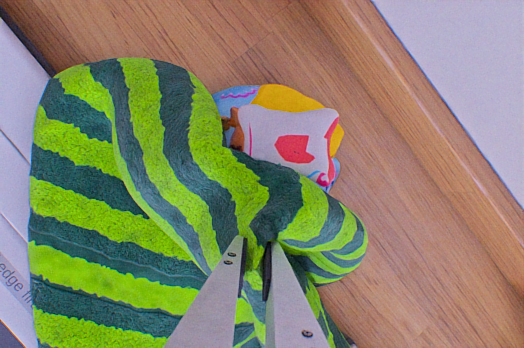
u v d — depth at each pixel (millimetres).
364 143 417
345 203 412
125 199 294
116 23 375
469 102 347
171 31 384
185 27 387
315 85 409
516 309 446
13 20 348
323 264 311
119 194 295
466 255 436
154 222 292
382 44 357
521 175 356
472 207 404
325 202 223
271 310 166
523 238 379
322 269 318
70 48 368
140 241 291
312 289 327
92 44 371
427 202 429
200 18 389
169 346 131
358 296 413
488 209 385
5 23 312
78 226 290
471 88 335
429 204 429
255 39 398
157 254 290
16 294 298
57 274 287
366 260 415
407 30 349
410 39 353
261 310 219
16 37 306
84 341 289
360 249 271
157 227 291
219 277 174
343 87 414
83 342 289
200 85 266
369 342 415
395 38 360
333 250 255
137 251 291
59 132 283
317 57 410
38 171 282
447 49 328
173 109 250
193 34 388
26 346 301
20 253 299
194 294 301
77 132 289
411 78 362
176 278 294
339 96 413
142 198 265
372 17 356
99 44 373
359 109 417
